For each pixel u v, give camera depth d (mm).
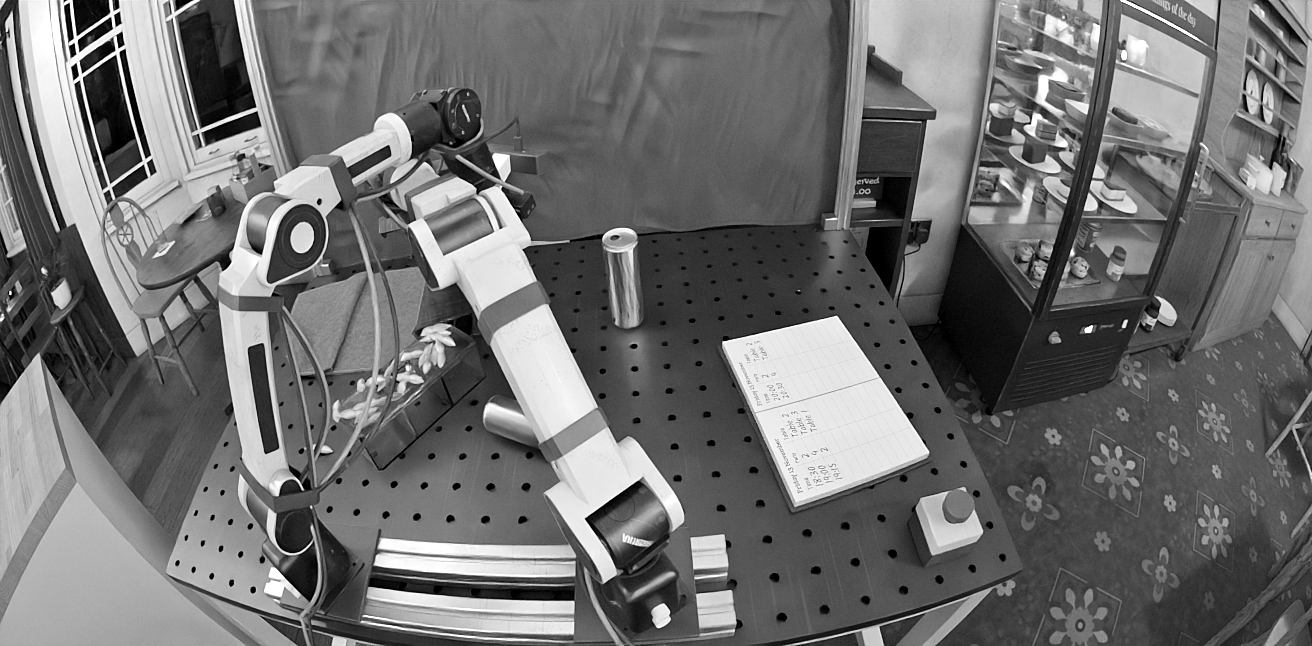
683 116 1011
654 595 441
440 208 471
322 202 436
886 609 503
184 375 1784
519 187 1091
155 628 548
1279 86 1041
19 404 496
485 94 969
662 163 1072
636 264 855
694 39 930
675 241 1127
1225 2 944
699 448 717
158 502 1353
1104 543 1097
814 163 1076
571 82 973
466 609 501
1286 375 1231
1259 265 1272
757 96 1001
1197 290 1547
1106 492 1234
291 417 776
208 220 1555
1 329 1533
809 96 994
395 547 557
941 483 624
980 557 527
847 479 636
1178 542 969
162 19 1608
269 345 408
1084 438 1426
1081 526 1173
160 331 2192
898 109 1104
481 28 894
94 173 1598
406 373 740
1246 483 965
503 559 559
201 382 1919
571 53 941
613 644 502
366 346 911
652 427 751
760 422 724
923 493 617
